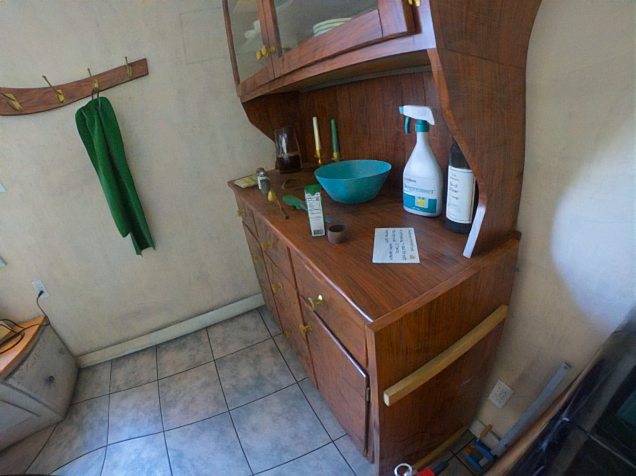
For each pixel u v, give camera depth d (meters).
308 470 0.836
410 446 0.575
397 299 0.420
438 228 0.600
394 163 0.848
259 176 0.990
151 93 1.055
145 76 1.005
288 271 0.815
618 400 0.144
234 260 1.579
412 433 0.542
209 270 1.534
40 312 1.120
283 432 1.000
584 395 0.150
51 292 1.128
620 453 0.125
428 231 0.595
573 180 0.372
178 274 1.460
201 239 1.446
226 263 1.564
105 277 1.272
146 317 1.462
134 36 0.889
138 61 0.942
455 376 0.528
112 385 1.239
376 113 0.834
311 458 0.882
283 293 1.000
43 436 0.946
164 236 1.350
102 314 1.327
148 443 0.935
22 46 0.753
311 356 0.961
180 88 1.107
